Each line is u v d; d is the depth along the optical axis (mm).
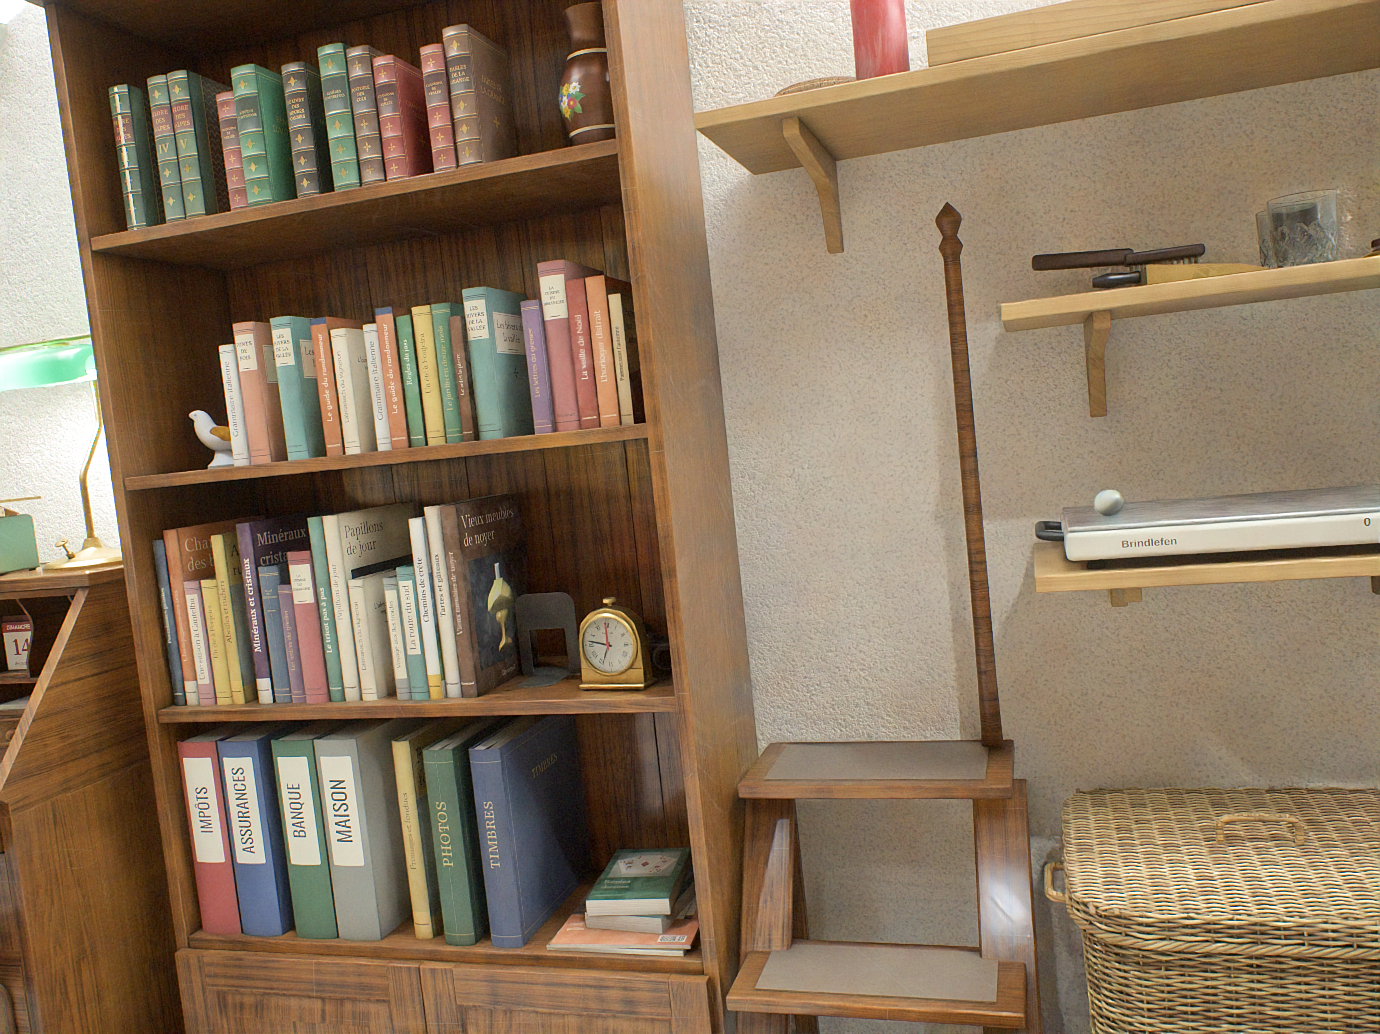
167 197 1686
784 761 1661
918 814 1759
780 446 1765
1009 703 1700
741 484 1790
